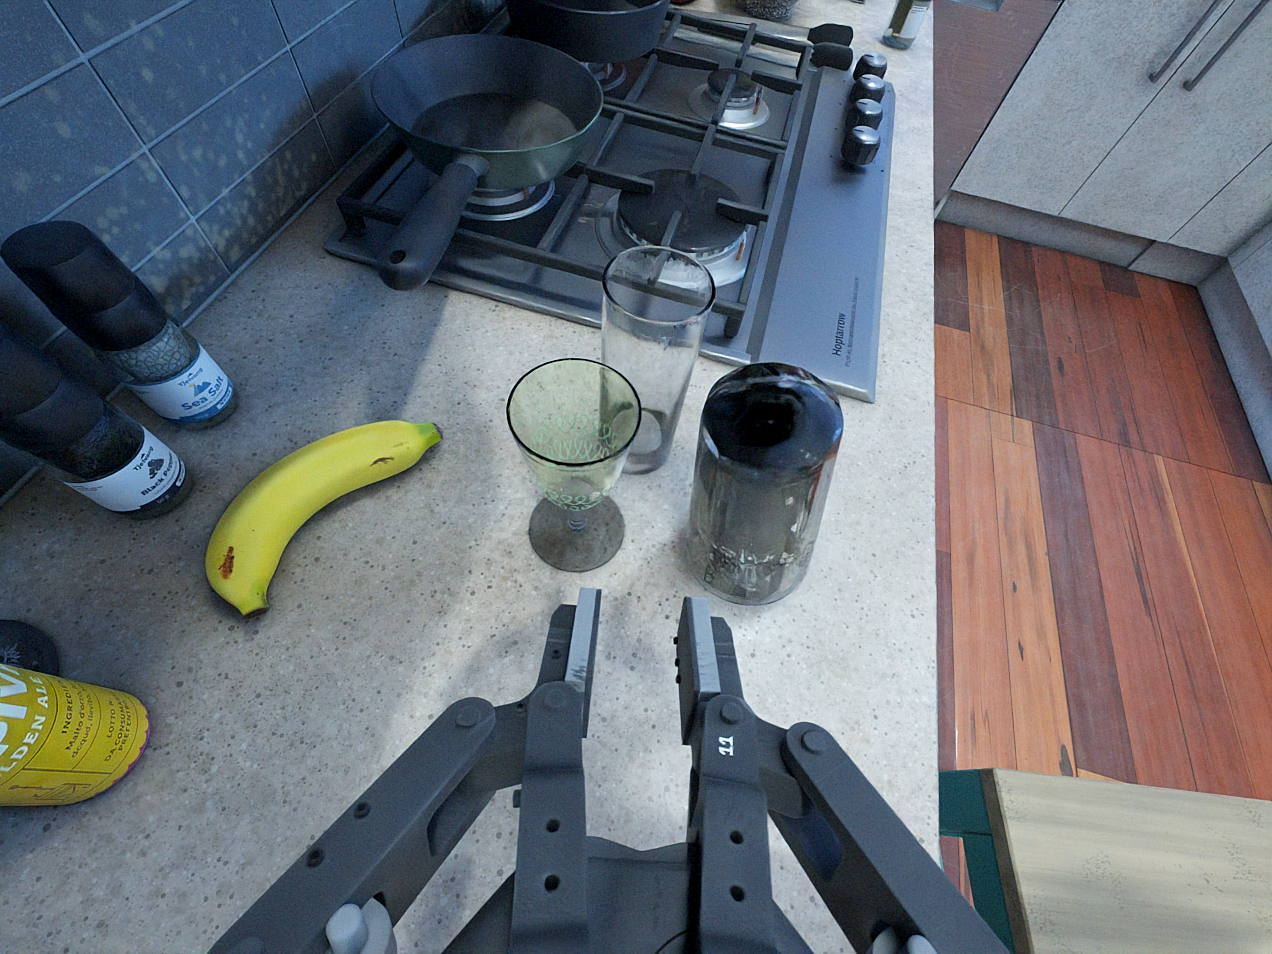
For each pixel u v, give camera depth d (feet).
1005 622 4.470
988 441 5.420
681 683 0.511
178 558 1.126
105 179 1.168
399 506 1.233
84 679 1.002
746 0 2.710
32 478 1.179
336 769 0.972
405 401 1.377
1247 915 1.051
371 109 1.856
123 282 0.999
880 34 2.788
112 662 1.020
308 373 1.389
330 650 1.068
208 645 1.051
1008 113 5.960
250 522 1.062
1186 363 6.311
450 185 1.294
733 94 2.121
